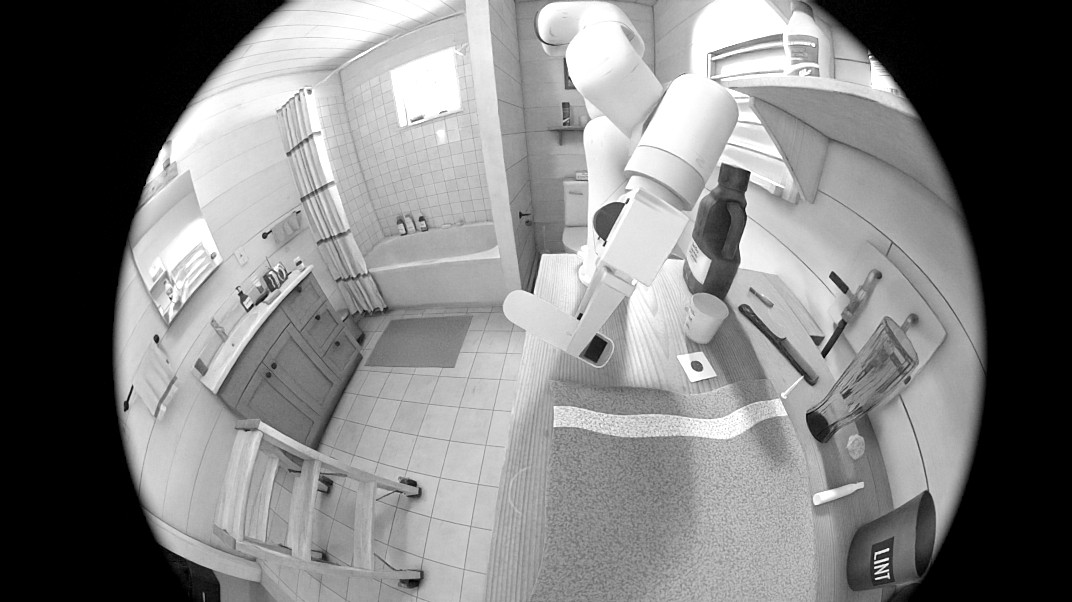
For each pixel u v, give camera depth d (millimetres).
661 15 543
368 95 1069
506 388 1418
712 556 177
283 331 888
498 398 1376
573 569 189
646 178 180
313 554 616
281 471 979
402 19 492
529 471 267
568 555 199
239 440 387
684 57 620
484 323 1798
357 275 1610
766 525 183
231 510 232
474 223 2084
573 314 440
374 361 1601
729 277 390
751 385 310
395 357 1609
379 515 921
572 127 1318
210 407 534
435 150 1572
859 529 116
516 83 1080
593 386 331
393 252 2185
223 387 499
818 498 175
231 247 622
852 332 281
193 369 423
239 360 604
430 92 1241
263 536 352
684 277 503
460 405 1352
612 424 296
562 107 1268
